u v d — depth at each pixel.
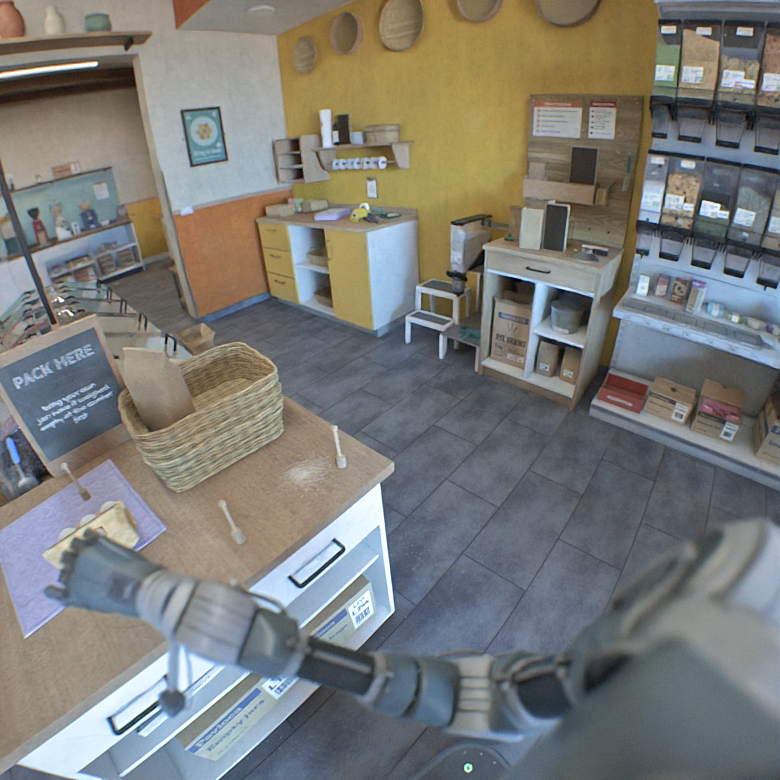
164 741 0.601
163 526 0.678
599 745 0.092
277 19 2.615
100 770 0.485
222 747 0.799
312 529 0.687
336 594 0.935
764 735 0.081
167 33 2.369
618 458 1.899
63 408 0.751
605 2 1.504
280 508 0.725
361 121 2.936
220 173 3.242
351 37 2.565
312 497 0.749
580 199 2.062
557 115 1.975
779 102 0.984
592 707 0.128
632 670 0.117
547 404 2.335
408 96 2.560
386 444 2.113
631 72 1.621
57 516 0.680
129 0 2.046
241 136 3.245
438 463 1.973
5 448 0.833
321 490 0.764
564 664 0.253
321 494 0.755
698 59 1.082
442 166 2.678
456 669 0.387
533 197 2.248
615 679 0.135
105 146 5.018
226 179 3.309
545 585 1.361
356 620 1.118
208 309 3.653
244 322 3.618
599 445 1.996
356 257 2.843
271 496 0.752
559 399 2.330
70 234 4.896
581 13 1.609
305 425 0.941
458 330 2.764
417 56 2.351
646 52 1.520
